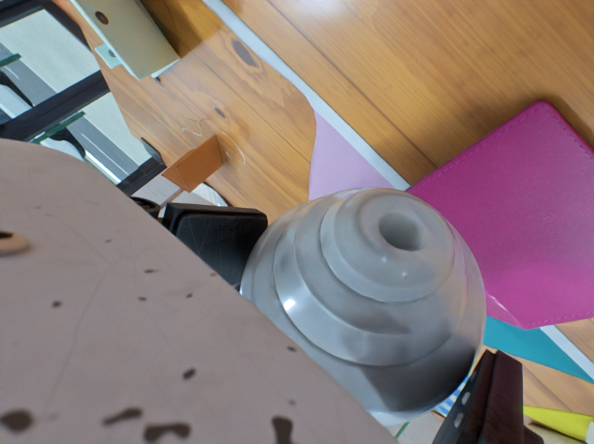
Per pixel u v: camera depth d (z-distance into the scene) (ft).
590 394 0.920
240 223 0.344
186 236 0.295
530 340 0.907
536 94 0.438
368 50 0.554
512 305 0.648
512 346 1.000
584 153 0.438
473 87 0.486
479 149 0.499
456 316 0.216
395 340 0.201
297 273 0.229
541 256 0.557
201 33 0.832
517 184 0.504
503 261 0.597
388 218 0.210
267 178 1.271
